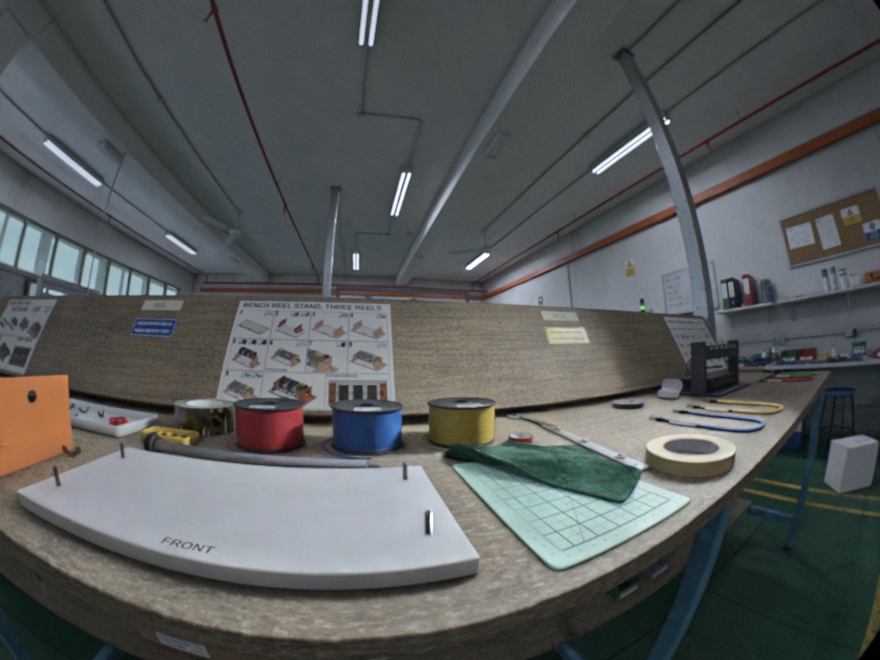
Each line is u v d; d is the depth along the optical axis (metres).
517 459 0.340
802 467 0.896
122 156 1.867
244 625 0.091
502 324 0.863
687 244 1.315
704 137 2.078
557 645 0.446
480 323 0.848
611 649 0.460
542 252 6.151
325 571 0.138
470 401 0.524
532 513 0.235
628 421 0.534
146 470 0.210
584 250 4.740
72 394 0.454
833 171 0.864
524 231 5.312
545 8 1.264
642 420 0.523
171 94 1.633
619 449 0.380
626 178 3.235
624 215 3.861
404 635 0.105
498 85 2.079
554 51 1.428
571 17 1.129
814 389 0.379
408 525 0.203
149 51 1.108
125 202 3.068
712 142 2.100
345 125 2.586
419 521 0.209
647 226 3.421
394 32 1.560
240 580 0.121
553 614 0.125
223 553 0.132
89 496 0.125
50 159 1.505
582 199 3.956
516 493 0.281
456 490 0.304
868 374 0.649
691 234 1.280
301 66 1.774
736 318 2.207
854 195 0.702
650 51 1.364
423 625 0.113
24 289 0.878
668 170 1.371
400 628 0.110
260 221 4.596
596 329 0.942
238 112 2.132
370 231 5.368
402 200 4.244
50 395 0.181
